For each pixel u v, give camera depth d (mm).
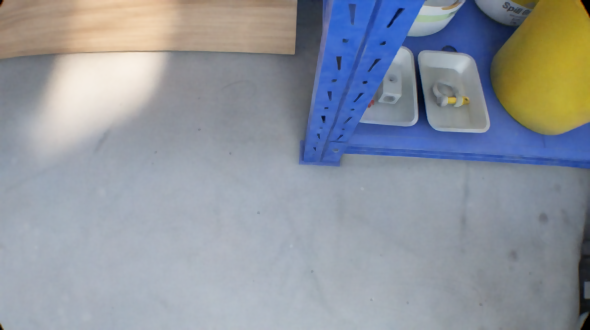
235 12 708
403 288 627
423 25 616
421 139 582
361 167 708
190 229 659
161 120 738
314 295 621
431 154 610
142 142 720
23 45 767
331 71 344
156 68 786
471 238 660
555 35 420
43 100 755
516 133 590
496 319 604
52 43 770
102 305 603
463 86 620
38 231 647
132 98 757
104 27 738
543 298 615
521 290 623
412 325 603
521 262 643
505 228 667
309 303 616
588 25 340
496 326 599
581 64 393
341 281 630
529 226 669
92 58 797
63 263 627
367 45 296
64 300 602
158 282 622
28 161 700
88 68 786
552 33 426
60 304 599
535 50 476
